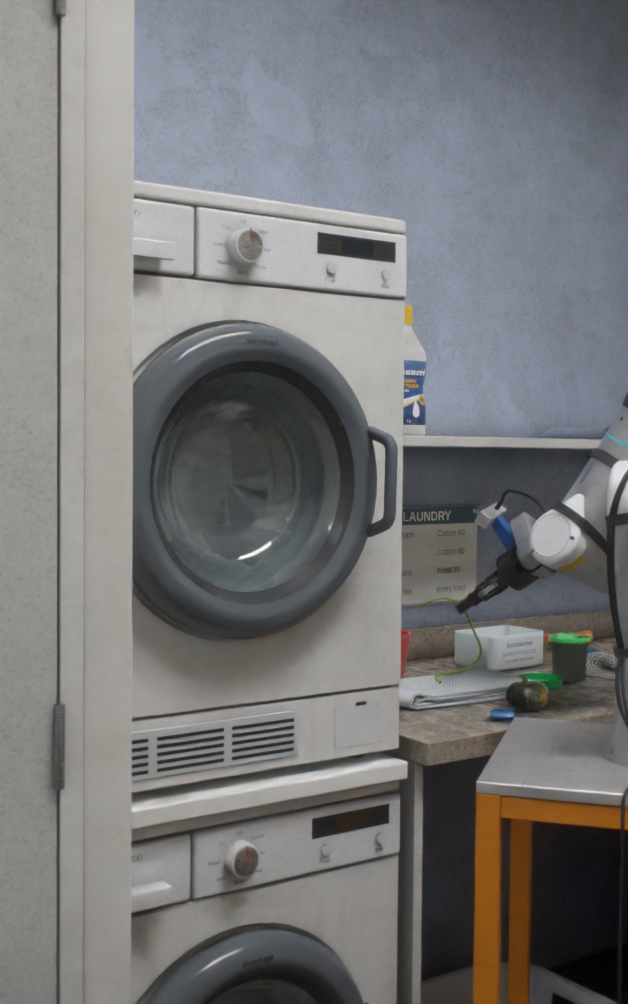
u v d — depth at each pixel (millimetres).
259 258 1725
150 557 1618
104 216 1307
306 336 1805
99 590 1319
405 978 1966
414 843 1944
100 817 1330
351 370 1854
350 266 1841
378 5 2586
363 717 1893
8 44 1236
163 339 1670
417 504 2697
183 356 1640
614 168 3018
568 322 2946
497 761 1712
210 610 1673
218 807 1724
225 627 1692
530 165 2855
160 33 2297
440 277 2711
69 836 1305
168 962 1710
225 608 1688
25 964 1282
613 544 1691
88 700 1317
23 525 1263
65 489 1288
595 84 2969
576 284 2957
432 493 2720
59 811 1299
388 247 1881
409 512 2678
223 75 2377
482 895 1609
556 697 2285
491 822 1602
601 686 2399
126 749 1345
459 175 2732
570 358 2954
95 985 1334
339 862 1870
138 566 1620
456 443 2405
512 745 1808
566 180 2925
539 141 2869
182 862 1712
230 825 1759
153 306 1660
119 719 1339
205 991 1690
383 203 2612
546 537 2039
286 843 1813
